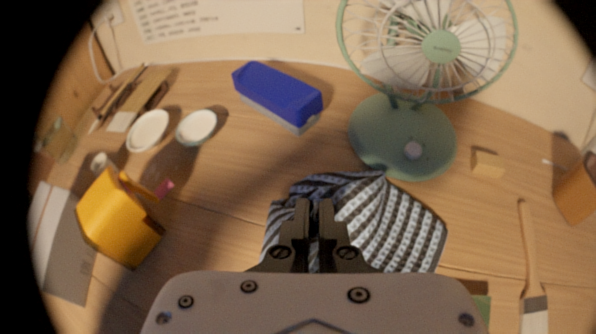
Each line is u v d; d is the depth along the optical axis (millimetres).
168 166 374
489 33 210
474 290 290
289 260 108
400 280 79
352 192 298
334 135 394
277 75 375
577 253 300
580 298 265
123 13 374
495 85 401
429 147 349
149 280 294
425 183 358
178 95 452
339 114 413
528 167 374
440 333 61
